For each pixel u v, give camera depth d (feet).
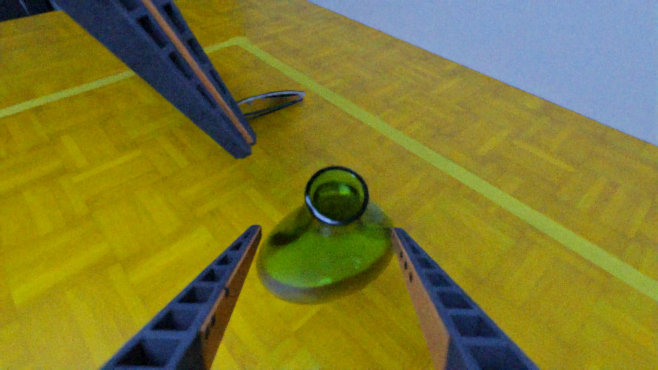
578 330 1.034
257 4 2.900
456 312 0.339
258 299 1.077
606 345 1.005
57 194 1.361
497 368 0.300
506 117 1.816
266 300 1.075
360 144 1.627
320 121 1.749
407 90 1.983
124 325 1.011
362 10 2.606
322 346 0.983
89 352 0.957
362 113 1.807
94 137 1.614
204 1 2.918
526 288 1.126
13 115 1.719
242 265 0.449
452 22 2.137
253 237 0.525
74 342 0.974
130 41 0.367
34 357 0.944
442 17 2.170
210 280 0.419
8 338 0.977
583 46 1.706
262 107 1.824
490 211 1.355
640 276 1.168
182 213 1.309
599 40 1.649
